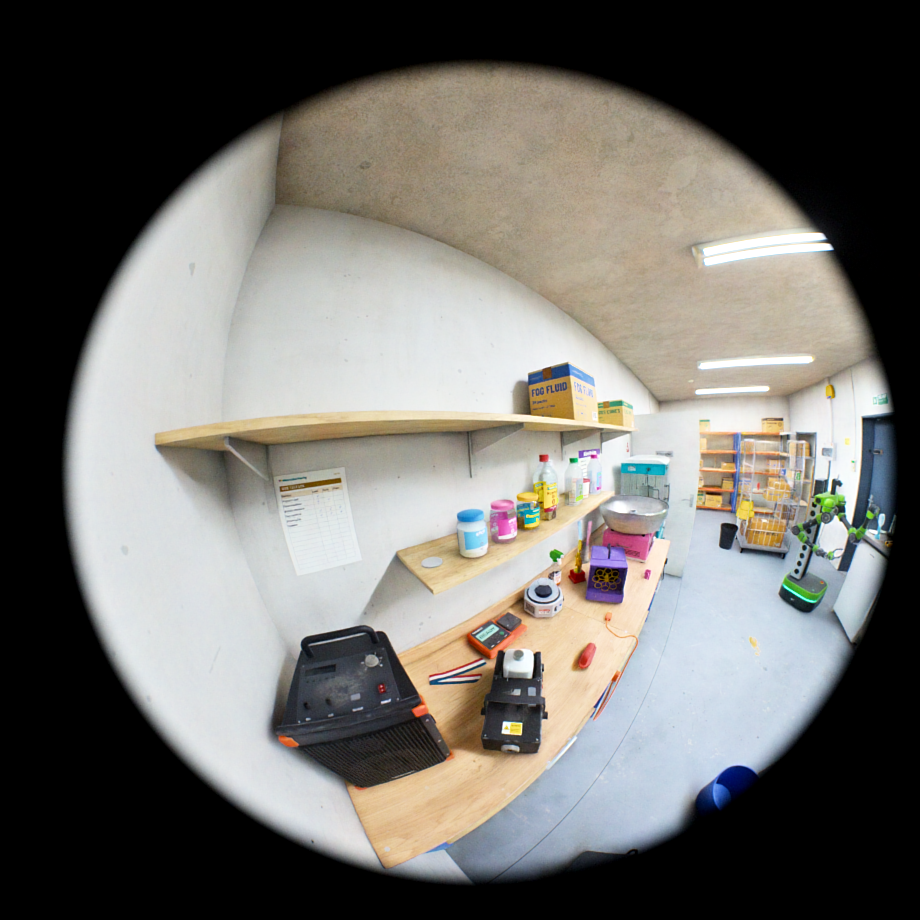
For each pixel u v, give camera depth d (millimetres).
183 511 175
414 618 716
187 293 111
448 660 701
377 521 635
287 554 460
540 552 1192
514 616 881
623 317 1268
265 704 176
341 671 304
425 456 731
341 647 371
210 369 256
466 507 849
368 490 615
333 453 545
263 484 422
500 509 681
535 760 287
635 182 268
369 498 618
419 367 692
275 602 422
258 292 329
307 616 479
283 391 439
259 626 321
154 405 108
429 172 321
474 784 229
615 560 989
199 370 215
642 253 618
